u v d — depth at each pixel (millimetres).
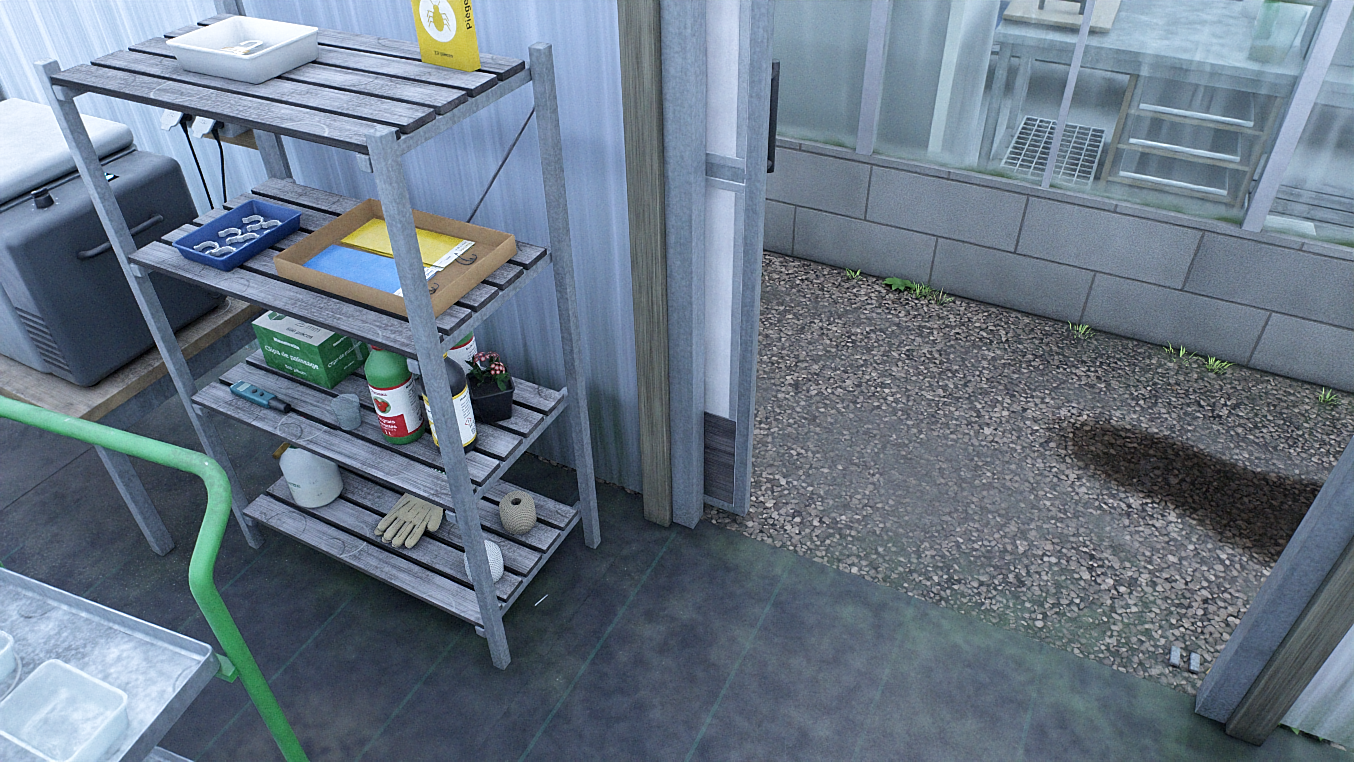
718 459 2185
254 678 1176
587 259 1968
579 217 1910
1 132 1988
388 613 2086
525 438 1839
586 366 2170
